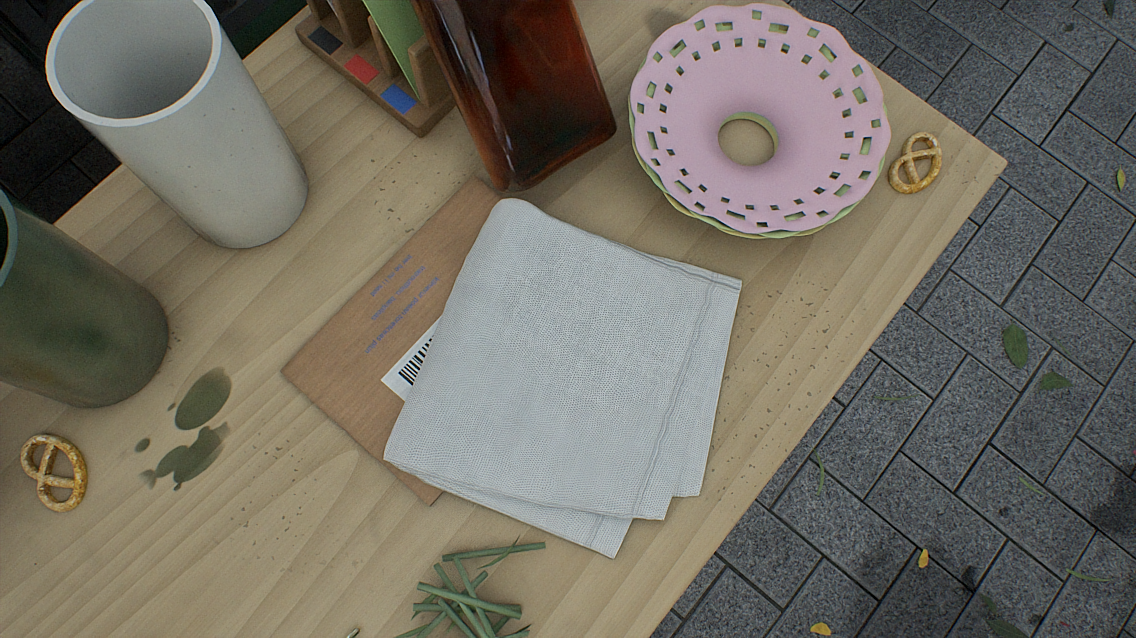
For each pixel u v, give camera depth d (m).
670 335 0.502
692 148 0.526
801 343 0.513
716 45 0.542
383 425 0.482
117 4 0.397
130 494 0.468
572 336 0.494
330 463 0.478
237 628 0.449
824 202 0.503
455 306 0.493
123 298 0.442
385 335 0.499
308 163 0.536
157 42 0.430
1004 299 1.399
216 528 0.464
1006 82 1.529
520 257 0.498
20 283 0.353
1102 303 1.398
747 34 0.539
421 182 0.535
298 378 0.488
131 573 0.455
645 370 0.494
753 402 0.500
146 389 0.486
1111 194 1.467
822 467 1.290
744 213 0.501
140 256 0.511
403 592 0.458
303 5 0.912
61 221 0.516
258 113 0.433
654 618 0.460
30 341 0.377
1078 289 1.404
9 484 0.466
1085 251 1.427
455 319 0.489
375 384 0.489
